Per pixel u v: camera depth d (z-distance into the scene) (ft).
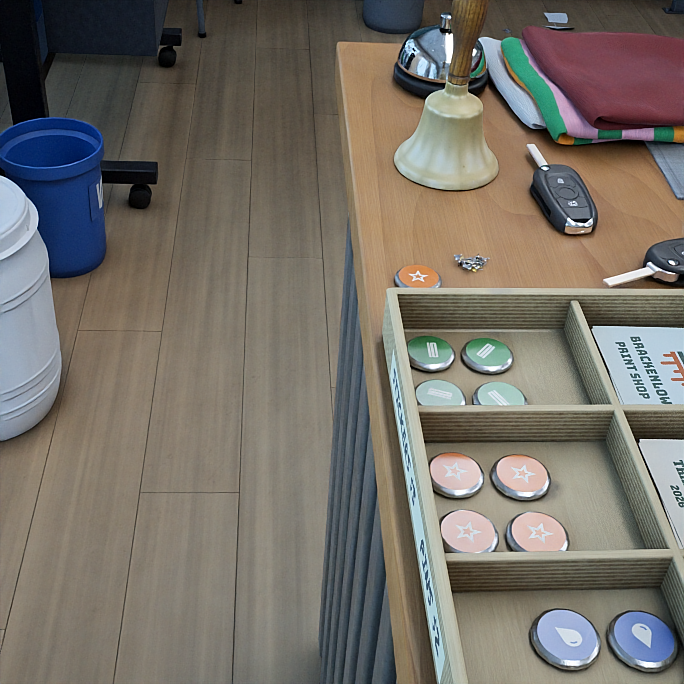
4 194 5.783
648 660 1.451
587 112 2.645
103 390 6.669
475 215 2.427
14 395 6.015
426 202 2.460
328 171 9.049
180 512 5.901
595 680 1.441
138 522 5.826
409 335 2.025
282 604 5.446
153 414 6.520
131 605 5.387
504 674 1.440
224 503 5.973
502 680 1.432
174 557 5.647
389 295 1.966
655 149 2.724
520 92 2.850
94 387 6.686
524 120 2.781
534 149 2.638
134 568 5.574
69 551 5.639
